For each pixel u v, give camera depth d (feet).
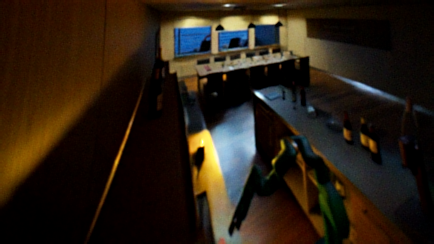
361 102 14.587
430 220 4.290
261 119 9.477
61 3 1.210
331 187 3.552
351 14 18.220
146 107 4.128
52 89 1.162
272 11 26.887
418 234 4.047
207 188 4.842
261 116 9.478
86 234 1.964
